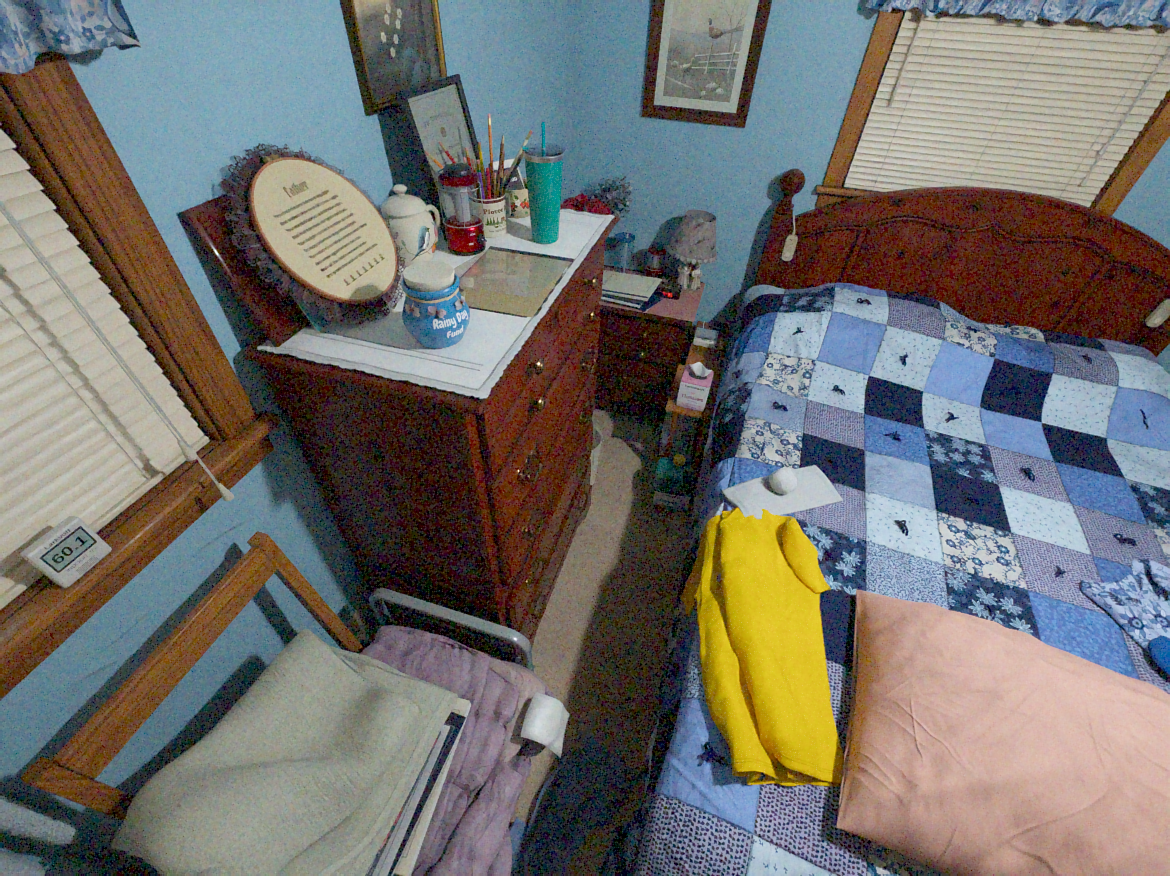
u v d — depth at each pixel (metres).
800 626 1.177
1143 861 0.752
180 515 0.838
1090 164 1.792
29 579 0.677
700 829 0.898
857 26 1.741
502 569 1.192
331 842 0.771
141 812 0.684
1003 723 0.859
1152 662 1.157
